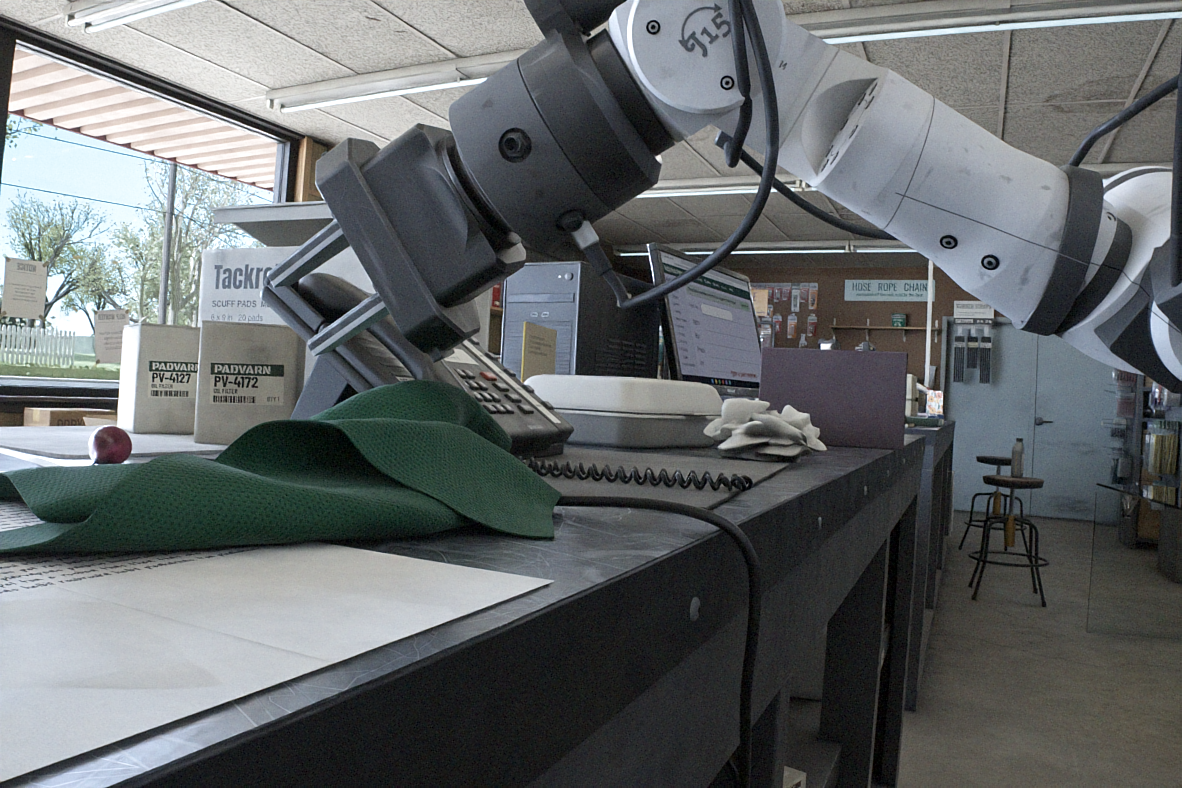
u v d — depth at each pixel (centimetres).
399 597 24.1
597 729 27.9
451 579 26.9
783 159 43.2
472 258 41.6
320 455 36.5
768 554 50.2
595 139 37.7
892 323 917.7
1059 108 414.2
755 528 46.8
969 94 406.9
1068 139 459.5
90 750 12.7
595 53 38.4
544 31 38.9
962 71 379.5
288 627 20.3
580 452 86.7
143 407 78.0
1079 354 858.0
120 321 434.8
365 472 37.3
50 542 24.4
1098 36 328.4
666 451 100.2
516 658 22.6
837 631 138.0
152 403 78.5
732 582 42.9
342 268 89.9
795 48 42.4
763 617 52.7
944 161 36.8
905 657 210.3
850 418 133.1
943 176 36.9
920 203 37.7
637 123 38.6
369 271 42.7
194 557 27.4
